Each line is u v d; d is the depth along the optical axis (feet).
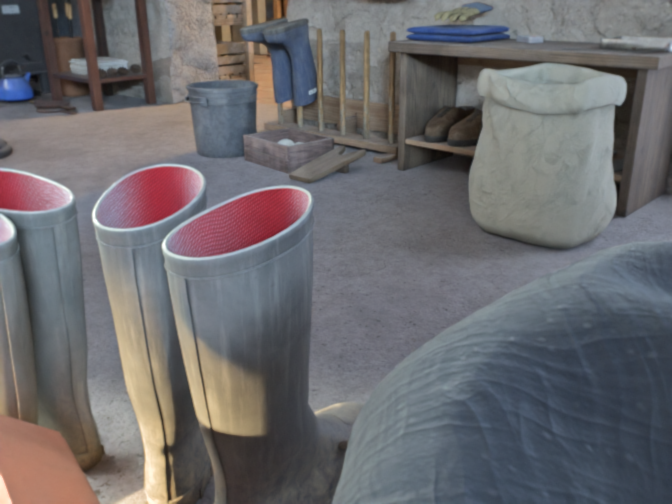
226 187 7.389
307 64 9.364
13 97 12.855
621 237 5.805
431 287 4.873
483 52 6.717
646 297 0.610
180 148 9.226
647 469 0.509
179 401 2.591
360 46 9.280
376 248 5.615
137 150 9.135
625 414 0.533
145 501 2.860
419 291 4.811
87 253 5.566
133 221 2.702
